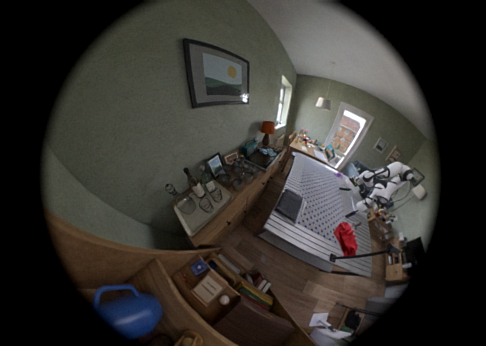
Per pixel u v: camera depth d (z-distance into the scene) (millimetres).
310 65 672
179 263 256
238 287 363
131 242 201
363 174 396
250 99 732
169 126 369
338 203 586
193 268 297
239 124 824
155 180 429
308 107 1675
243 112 771
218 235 615
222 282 250
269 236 866
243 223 1203
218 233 602
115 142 162
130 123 191
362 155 1125
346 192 665
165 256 167
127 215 289
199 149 623
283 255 817
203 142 621
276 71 715
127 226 242
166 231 635
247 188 697
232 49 269
